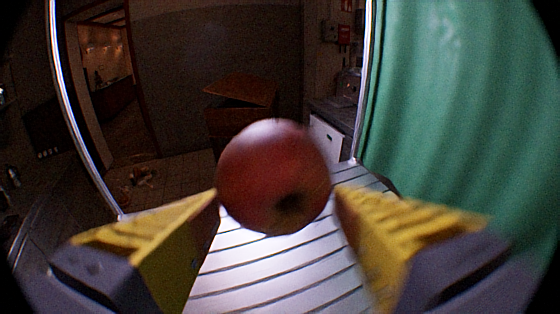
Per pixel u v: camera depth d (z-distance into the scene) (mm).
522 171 197
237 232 483
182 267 56
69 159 867
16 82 534
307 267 395
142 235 51
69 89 1353
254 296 338
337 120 990
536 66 124
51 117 1065
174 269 51
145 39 1626
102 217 1154
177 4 1572
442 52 340
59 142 1187
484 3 178
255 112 1438
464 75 297
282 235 88
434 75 385
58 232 612
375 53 553
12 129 546
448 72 337
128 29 1477
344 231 80
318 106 1163
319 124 1236
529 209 167
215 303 320
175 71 1938
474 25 227
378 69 559
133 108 4633
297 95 2653
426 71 408
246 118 1462
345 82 1189
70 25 1148
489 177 284
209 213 86
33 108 806
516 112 199
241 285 363
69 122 313
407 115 514
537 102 144
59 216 664
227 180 79
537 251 129
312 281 365
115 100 4106
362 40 2547
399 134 558
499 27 172
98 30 3675
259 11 1925
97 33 3651
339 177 665
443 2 279
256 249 440
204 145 2508
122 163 2264
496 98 239
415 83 456
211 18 1791
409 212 59
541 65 111
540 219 136
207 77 2114
